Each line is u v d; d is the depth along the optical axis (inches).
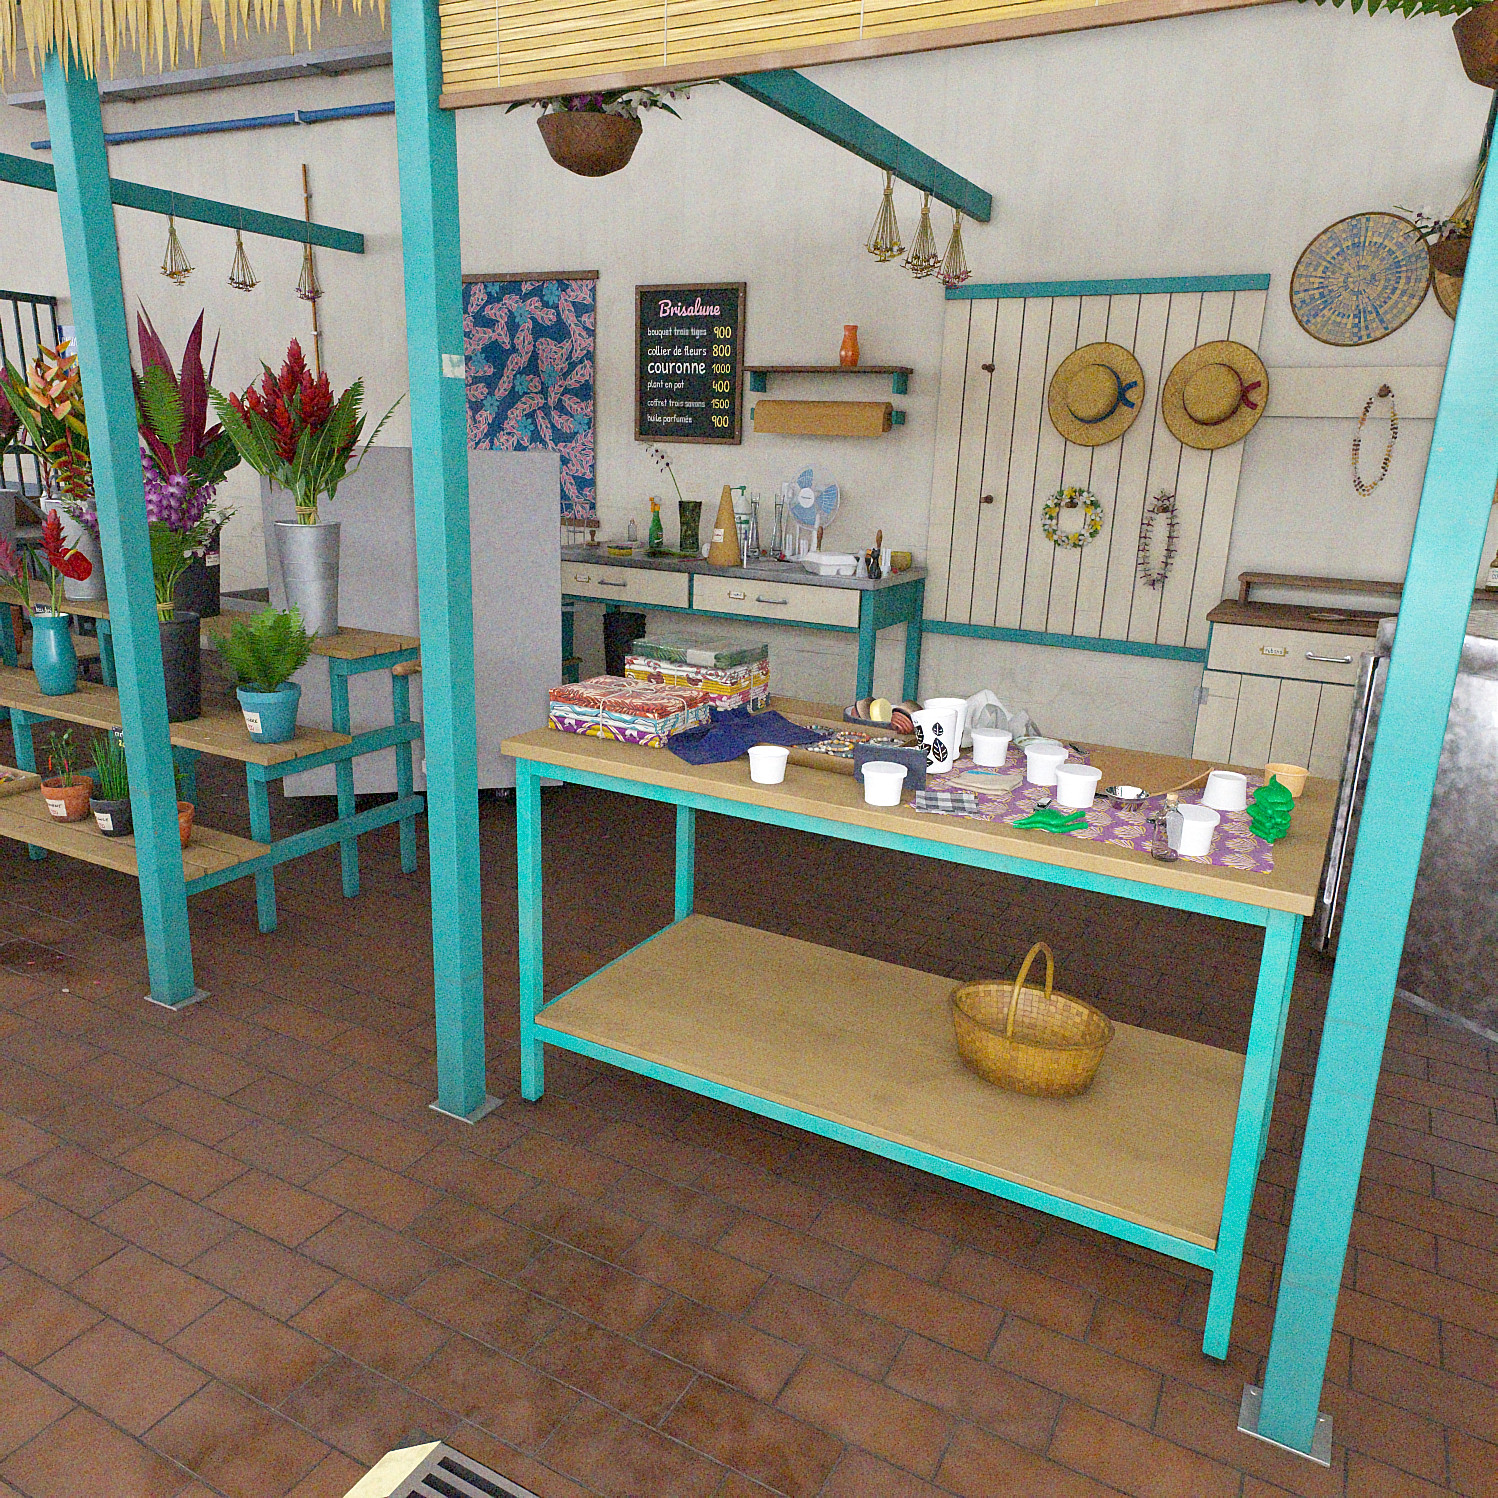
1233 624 152.18
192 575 144.29
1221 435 162.14
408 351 80.41
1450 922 115.53
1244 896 65.00
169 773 107.19
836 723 93.39
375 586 158.21
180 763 160.28
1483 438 52.28
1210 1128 82.61
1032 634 181.67
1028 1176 76.41
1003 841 71.12
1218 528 166.24
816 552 177.29
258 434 128.14
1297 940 87.80
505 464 158.27
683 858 113.69
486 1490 63.36
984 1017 92.90
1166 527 169.51
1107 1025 86.69
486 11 72.95
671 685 94.70
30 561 282.15
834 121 125.31
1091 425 169.86
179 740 127.19
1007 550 181.29
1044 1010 91.93
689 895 114.99
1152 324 164.74
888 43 61.44
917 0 60.69
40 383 146.67
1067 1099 85.47
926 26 60.74
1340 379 155.41
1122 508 171.84
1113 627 176.10
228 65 228.35
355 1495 62.08
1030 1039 92.56
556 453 159.60
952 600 187.27
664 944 108.64
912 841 75.00
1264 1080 67.48
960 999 91.54
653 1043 91.11
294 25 78.66
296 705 127.44
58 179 93.47
